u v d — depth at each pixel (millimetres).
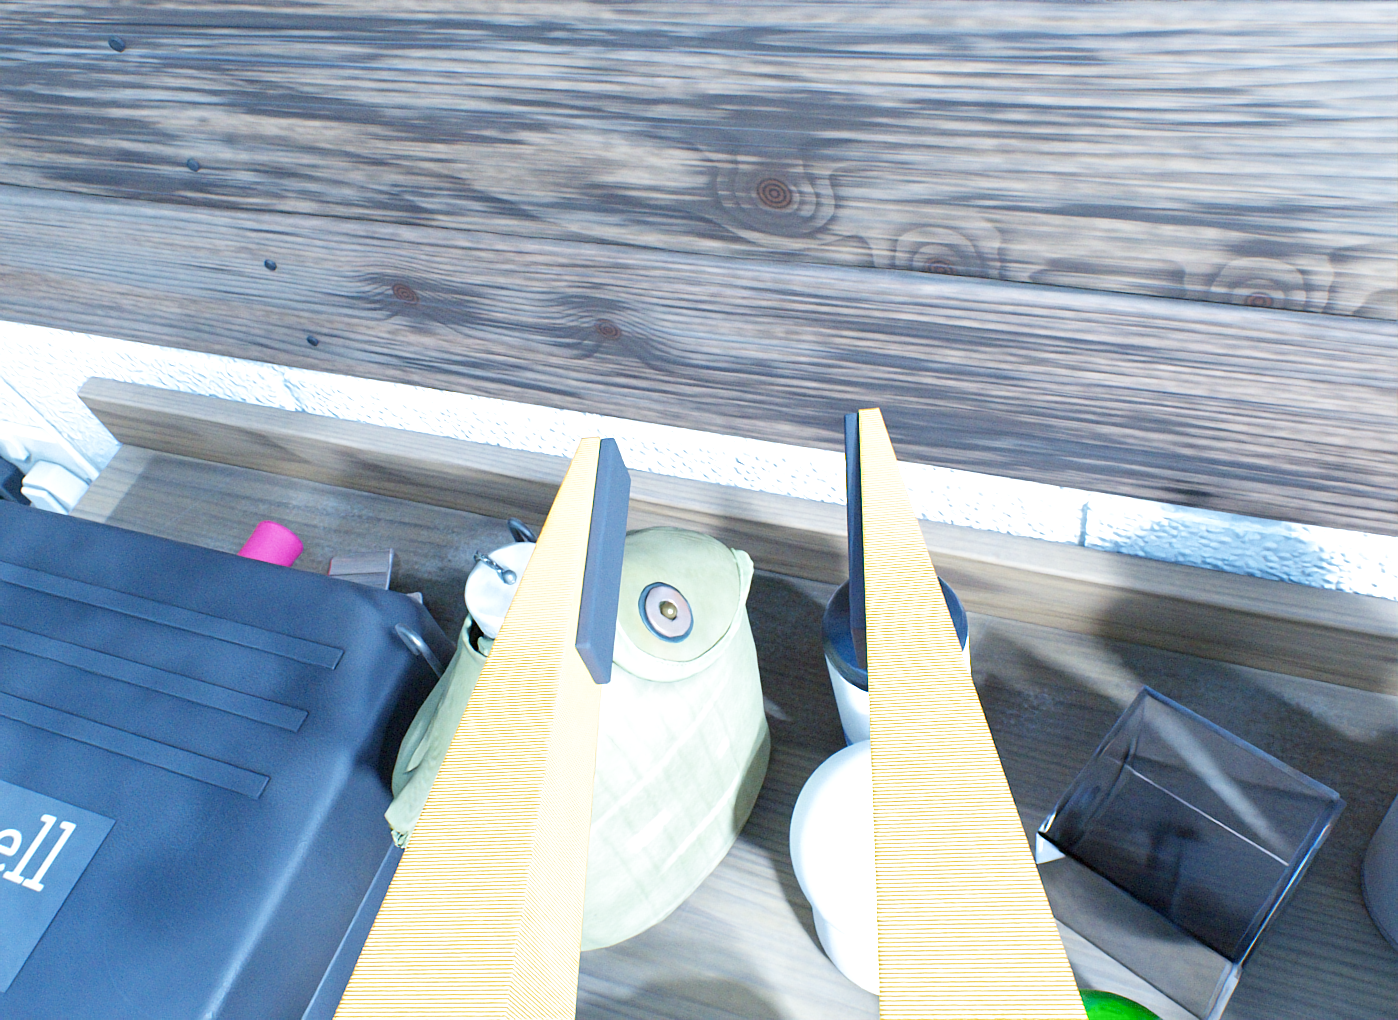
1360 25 327
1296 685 540
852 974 487
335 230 568
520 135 474
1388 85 337
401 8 443
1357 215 373
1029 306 451
